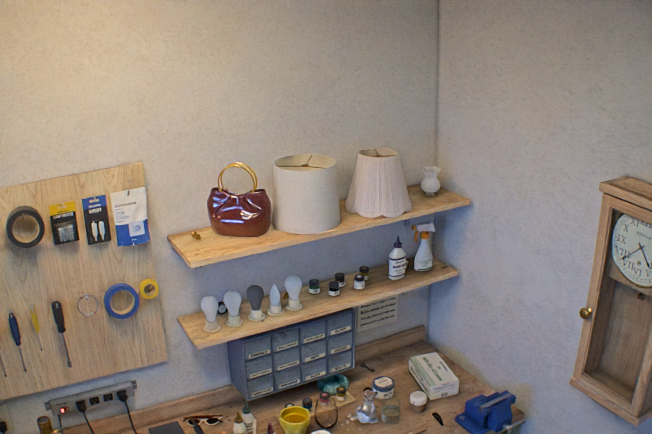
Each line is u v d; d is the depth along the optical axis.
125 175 1.947
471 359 2.580
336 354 2.408
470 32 2.224
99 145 1.910
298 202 2.068
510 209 2.232
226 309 2.234
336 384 2.495
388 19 2.258
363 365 2.635
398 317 2.714
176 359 2.265
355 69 2.257
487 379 2.507
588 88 1.818
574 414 2.096
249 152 2.163
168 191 2.066
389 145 2.425
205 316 2.116
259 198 2.039
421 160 2.520
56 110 1.811
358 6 2.185
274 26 2.064
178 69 1.958
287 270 2.377
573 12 1.798
